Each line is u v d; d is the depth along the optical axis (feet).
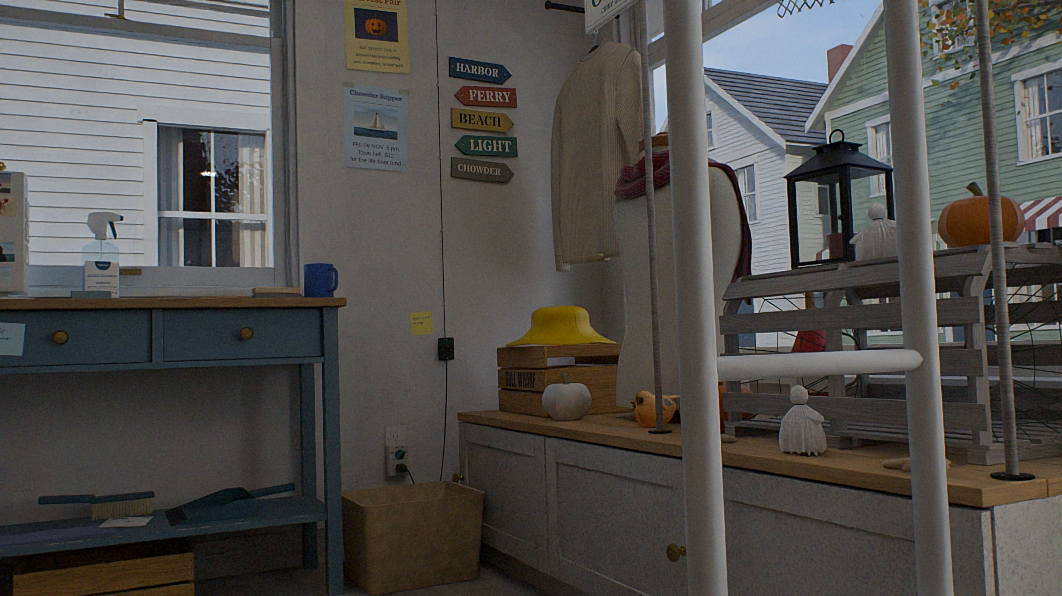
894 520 3.950
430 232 9.632
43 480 7.866
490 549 8.638
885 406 4.676
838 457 4.619
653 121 8.324
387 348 9.332
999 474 3.786
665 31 2.428
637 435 6.093
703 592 2.297
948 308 4.328
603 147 8.678
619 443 6.099
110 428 8.129
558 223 9.693
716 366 2.363
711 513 2.306
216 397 8.551
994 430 4.771
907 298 2.741
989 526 3.570
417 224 9.573
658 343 6.241
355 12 9.428
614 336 10.165
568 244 9.346
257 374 8.733
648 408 6.584
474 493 8.255
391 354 9.346
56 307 6.794
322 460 8.954
